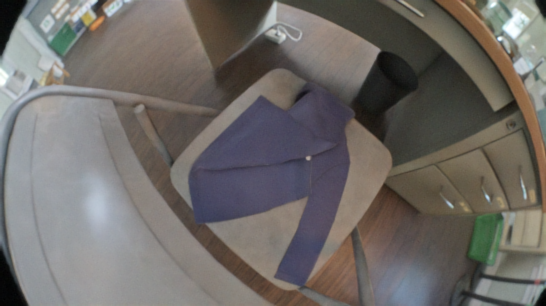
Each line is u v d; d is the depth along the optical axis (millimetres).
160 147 266
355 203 311
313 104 340
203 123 810
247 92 371
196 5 479
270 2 812
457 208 405
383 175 328
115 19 1351
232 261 639
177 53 960
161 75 902
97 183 72
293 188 310
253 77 895
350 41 1032
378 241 676
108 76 929
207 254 105
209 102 844
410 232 684
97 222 56
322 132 341
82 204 53
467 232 658
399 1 135
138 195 99
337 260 653
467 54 126
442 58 460
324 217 301
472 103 233
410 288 584
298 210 306
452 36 128
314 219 300
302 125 331
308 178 299
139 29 1118
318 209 305
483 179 235
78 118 81
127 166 108
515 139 105
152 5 1306
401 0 132
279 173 321
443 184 398
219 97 854
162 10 1212
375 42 715
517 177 120
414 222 699
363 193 317
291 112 346
